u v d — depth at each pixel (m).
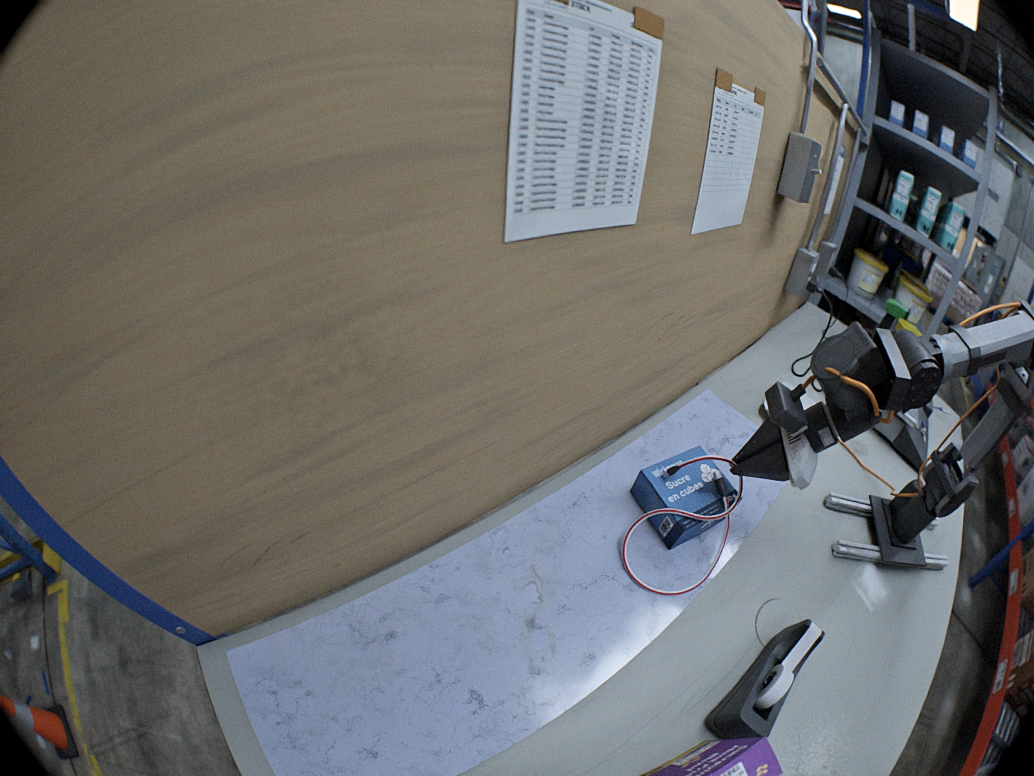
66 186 0.069
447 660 0.337
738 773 0.152
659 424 0.623
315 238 0.187
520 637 0.363
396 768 0.232
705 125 0.312
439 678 0.320
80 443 0.130
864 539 0.423
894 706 0.192
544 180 0.253
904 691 0.201
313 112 0.144
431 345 0.283
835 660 0.288
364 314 0.234
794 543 0.439
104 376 0.132
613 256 0.348
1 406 0.068
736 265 0.536
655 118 0.273
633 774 0.233
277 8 0.094
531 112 0.213
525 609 0.389
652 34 0.212
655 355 0.522
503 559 0.438
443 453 0.363
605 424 0.547
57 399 0.108
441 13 0.142
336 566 0.363
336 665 0.313
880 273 0.923
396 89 0.161
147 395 0.159
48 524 0.113
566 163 0.254
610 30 0.196
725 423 0.629
